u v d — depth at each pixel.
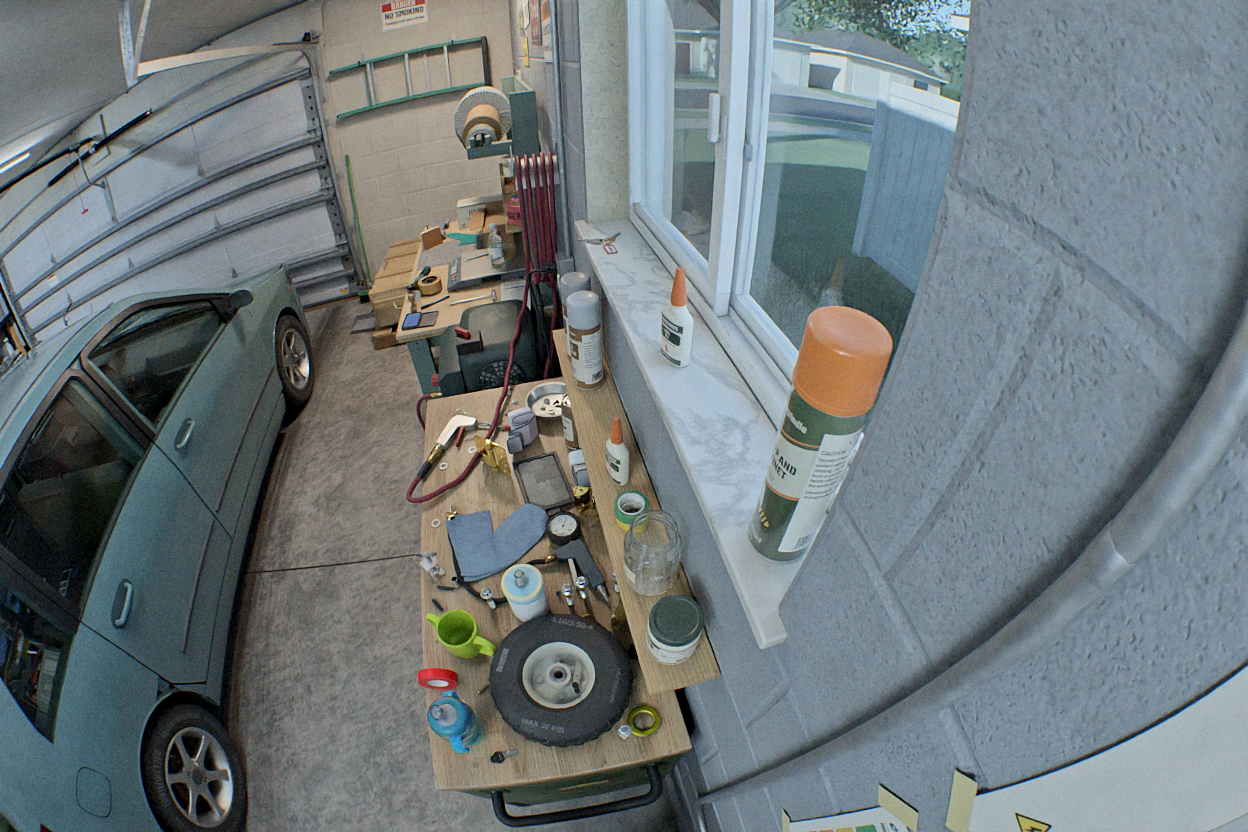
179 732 0.941
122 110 1.985
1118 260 0.086
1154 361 0.079
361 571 2.006
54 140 1.608
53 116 1.136
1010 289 0.137
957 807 0.155
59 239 2.265
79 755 0.443
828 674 0.313
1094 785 0.076
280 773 1.245
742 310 0.688
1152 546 0.075
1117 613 0.092
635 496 0.781
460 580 0.984
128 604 0.901
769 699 0.439
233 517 1.761
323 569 1.998
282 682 1.551
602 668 0.782
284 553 2.044
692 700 0.796
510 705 0.726
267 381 2.304
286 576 1.948
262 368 2.253
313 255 3.604
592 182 0.988
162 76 2.017
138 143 2.275
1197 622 0.055
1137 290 0.081
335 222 3.475
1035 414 0.135
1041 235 0.117
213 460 1.667
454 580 0.978
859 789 0.261
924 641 0.208
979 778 0.149
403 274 3.269
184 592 1.260
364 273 3.899
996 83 0.109
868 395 0.298
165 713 0.920
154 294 1.439
